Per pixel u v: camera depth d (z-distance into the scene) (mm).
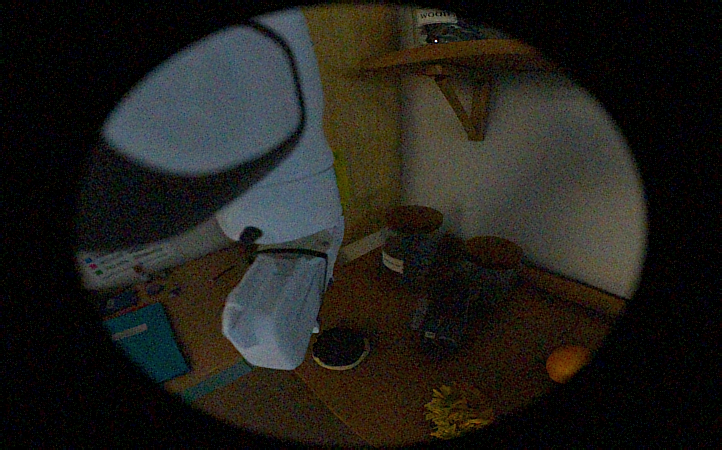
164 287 739
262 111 68
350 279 490
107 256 682
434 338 279
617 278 329
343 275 502
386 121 462
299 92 86
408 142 504
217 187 58
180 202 52
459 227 522
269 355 141
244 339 122
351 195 491
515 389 264
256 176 73
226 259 873
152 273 807
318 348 337
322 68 333
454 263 515
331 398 279
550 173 343
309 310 182
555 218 370
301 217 143
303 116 90
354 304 428
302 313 168
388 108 450
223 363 493
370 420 250
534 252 424
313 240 203
